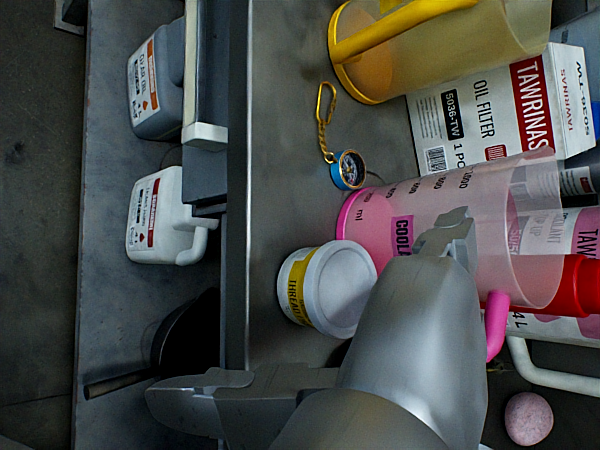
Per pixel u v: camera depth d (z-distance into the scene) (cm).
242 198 33.4
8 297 96.4
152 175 84.6
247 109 33.7
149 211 81.0
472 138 43.5
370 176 43.2
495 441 58.3
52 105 104.5
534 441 55.8
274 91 35.3
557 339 46.9
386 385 12.9
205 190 44.3
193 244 74.2
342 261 32.4
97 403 84.6
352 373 13.8
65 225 104.9
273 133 35.0
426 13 26.8
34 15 102.9
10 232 97.3
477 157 43.6
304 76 37.7
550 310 36.2
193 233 80.1
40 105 102.7
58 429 101.5
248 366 32.2
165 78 78.6
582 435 62.1
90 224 85.6
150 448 91.1
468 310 15.8
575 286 34.1
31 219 100.2
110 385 75.9
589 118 43.5
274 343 33.9
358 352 14.4
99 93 88.1
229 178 35.1
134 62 87.3
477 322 17.0
